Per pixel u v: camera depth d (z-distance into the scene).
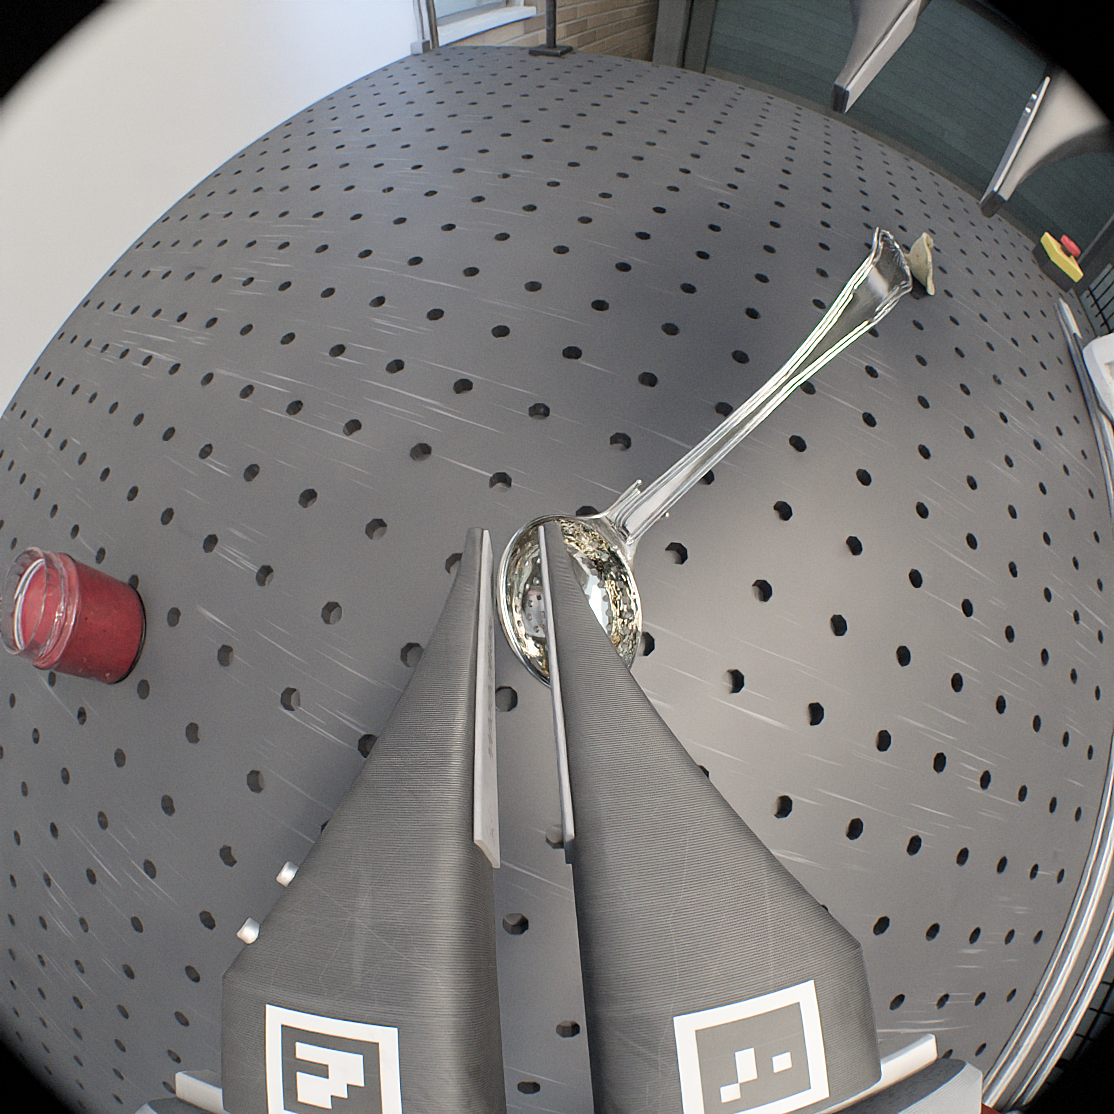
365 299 0.312
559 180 0.362
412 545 0.254
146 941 0.177
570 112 0.424
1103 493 0.274
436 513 0.259
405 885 0.054
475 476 0.266
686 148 0.395
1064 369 0.324
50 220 0.248
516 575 0.121
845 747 0.220
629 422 0.276
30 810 0.194
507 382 0.285
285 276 0.327
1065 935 0.151
